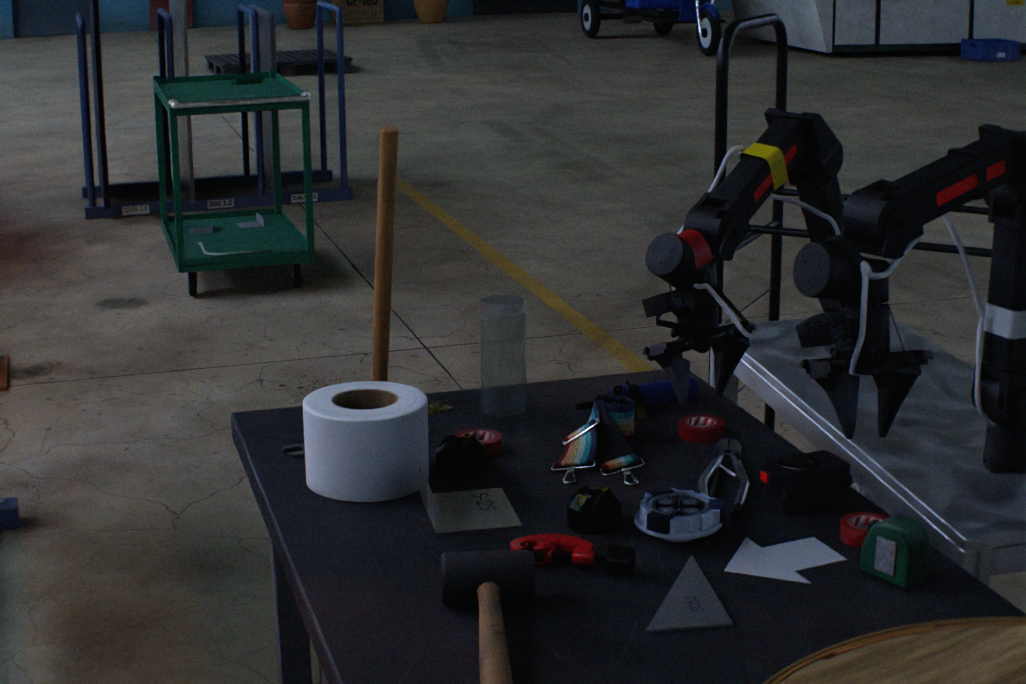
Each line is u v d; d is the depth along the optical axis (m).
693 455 1.990
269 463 1.970
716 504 1.725
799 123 2.220
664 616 1.535
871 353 1.709
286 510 1.819
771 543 1.715
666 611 1.546
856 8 14.965
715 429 2.033
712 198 2.155
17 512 3.867
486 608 1.496
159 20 8.124
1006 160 1.802
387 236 2.091
